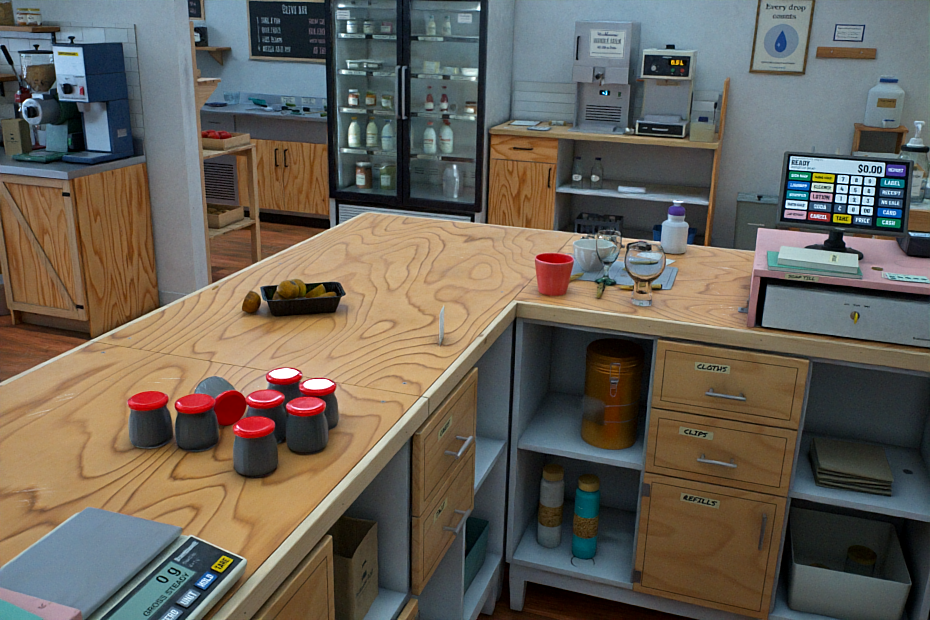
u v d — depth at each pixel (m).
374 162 7.369
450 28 6.397
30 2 4.867
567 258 2.389
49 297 4.674
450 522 1.949
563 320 2.270
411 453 1.727
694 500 2.295
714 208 6.567
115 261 4.771
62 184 4.409
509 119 6.924
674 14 6.346
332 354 1.920
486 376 2.408
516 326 2.334
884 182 2.157
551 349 2.727
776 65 6.221
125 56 4.756
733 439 2.212
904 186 2.144
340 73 6.624
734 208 6.613
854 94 6.123
